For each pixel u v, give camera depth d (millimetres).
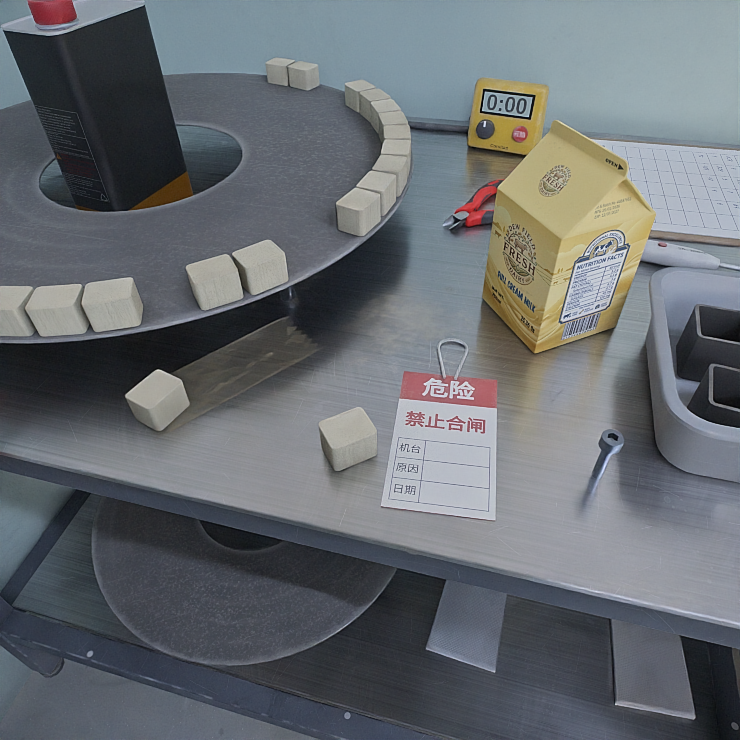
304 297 508
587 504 353
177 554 928
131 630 843
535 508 352
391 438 393
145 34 505
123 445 394
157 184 569
